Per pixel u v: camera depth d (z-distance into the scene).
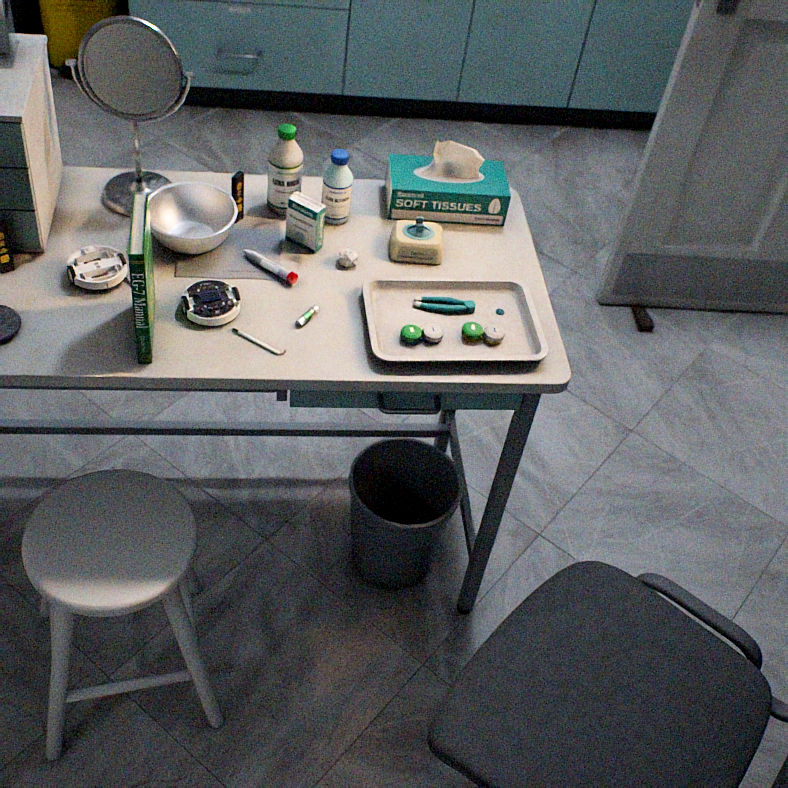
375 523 2.051
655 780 1.505
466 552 2.326
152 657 2.059
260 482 2.399
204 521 2.304
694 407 2.740
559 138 3.617
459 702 1.575
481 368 1.653
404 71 3.413
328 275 1.772
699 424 2.698
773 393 2.814
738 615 2.289
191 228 1.804
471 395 1.694
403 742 1.994
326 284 1.755
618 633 1.664
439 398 1.683
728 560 2.394
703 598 2.311
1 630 2.063
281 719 1.999
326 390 1.656
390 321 1.701
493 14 3.293
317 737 1.981
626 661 1.633
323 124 3.508
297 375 1.595
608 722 1.559
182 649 1.815
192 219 1.825
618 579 1.728
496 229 1.920
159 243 1.781
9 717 1.941
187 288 1.672
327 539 2.308
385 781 1.936
